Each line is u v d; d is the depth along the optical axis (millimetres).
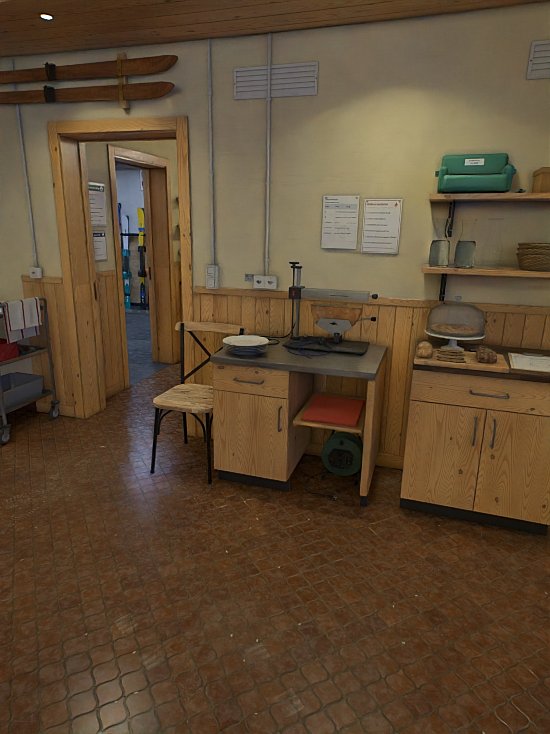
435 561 2304
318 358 2689
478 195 2376
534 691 1683
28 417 3881
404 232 2802
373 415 2552
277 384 2643
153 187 4942
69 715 1574
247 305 3207
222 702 1619
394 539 2456
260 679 1698
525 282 2676
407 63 2594
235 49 2842
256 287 3112
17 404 3578
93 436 3558
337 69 2703
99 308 4103
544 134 2487
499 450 2415
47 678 1695
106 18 2627
